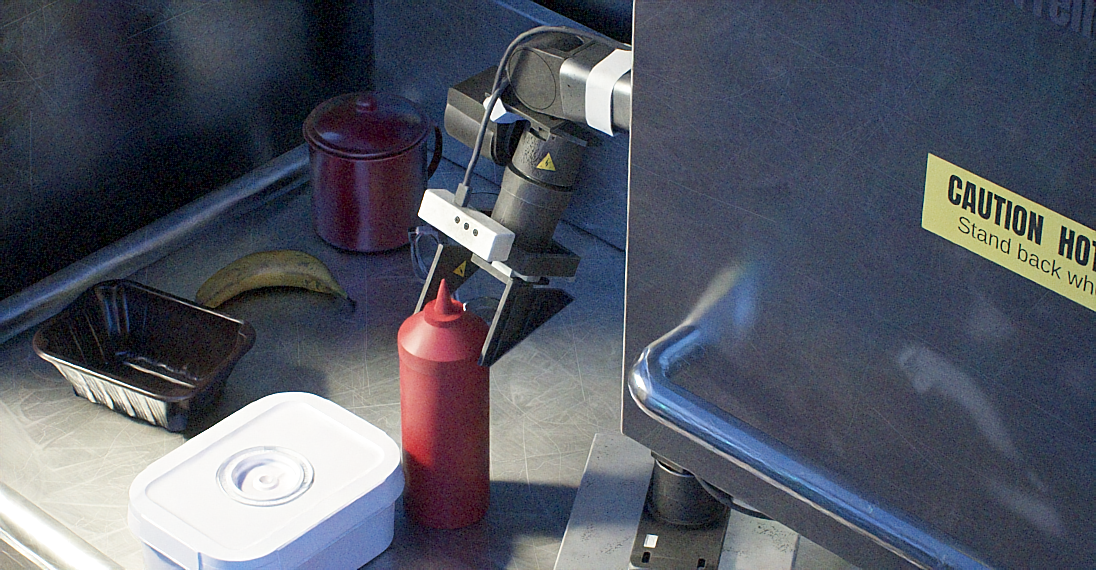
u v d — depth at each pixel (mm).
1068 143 1557
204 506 2430
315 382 2725
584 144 2425
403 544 2528
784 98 1699
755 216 1759
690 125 1767
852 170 1684
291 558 2394
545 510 2570
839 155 1686
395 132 2854
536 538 2537
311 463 2481
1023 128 1575
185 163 3008
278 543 2386
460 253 2504
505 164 2486
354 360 2755
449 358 2442
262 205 2980
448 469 2507
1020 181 1593
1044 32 1536
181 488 2450
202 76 2974
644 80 1779
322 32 3087
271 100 3069
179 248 2911
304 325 2802
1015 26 1549
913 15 1599
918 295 1688
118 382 2613
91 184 2915
